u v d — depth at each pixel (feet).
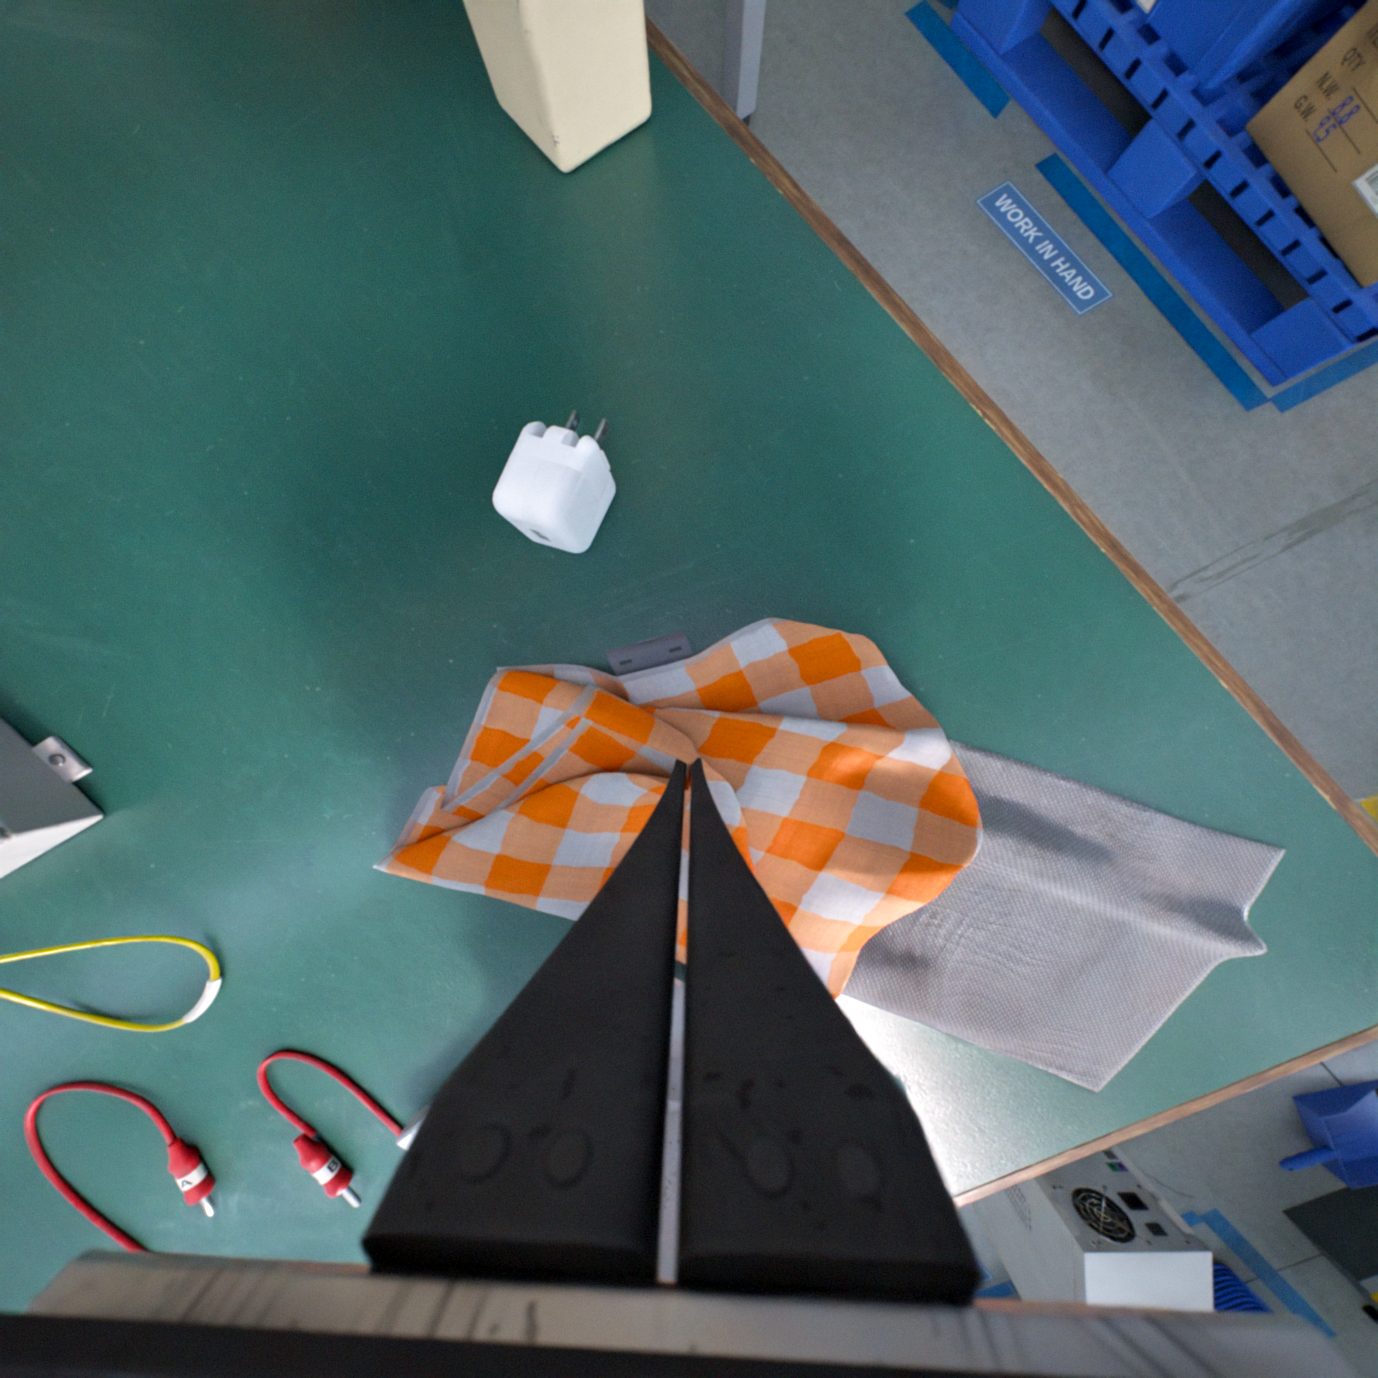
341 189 0.646
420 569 0.696
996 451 0.642
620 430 0.662
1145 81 2.322
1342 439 2.818
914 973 0.697
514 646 0.701
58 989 0.799
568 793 0.625
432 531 0.689
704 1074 0.169
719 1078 0.166
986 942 0.711
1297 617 2.933
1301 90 2.098
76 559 0.718
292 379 0.676
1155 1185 3.373
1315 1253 3.371
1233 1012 0.709
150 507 0.705
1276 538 2.892
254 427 0.685
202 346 0.677
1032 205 2.759
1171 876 0.685
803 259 0.629
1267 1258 3.392
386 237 0.650
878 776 0.638
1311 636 2.941
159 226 0.662
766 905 0.266
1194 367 2.815
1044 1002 0.716
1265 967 0.699
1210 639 2.971
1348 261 2.305
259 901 0.764
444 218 0.644
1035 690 0.673
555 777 0.684
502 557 0.688
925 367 0.636
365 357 0.668
